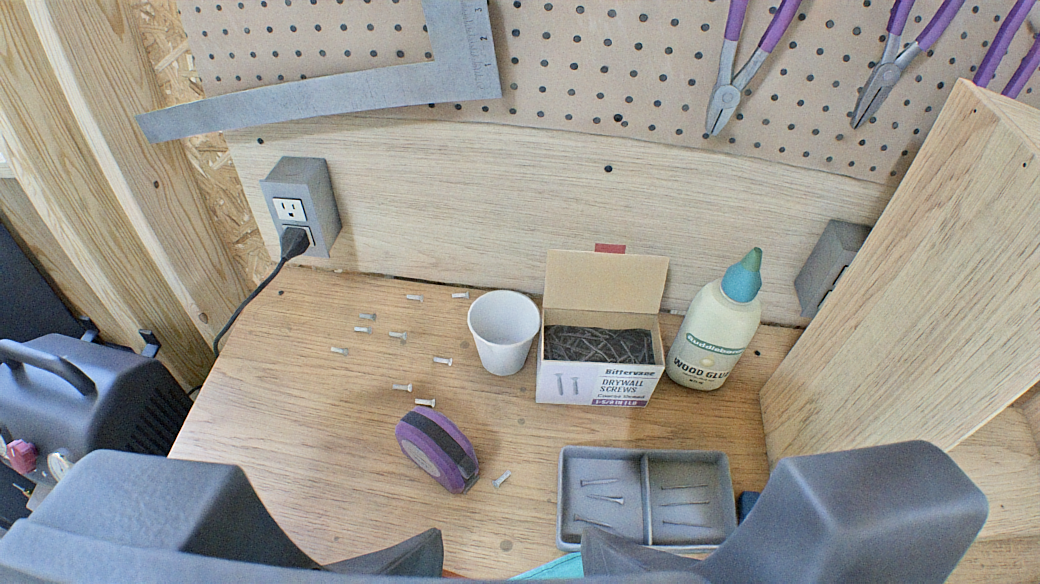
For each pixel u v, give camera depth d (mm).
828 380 407
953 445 256
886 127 396
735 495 475
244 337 586
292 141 515
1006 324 214
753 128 427
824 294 505
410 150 509
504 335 592
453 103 456
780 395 499
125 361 635
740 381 568
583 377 502
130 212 663
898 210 328
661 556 90
